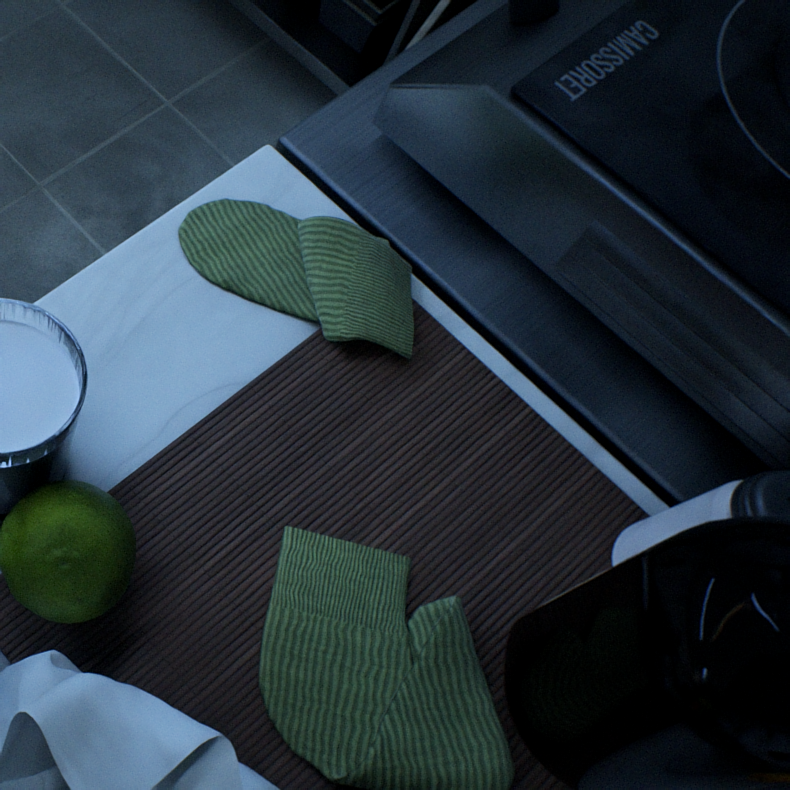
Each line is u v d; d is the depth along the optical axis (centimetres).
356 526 57.1
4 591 54.8
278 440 59.1
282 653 53.6
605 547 57.2
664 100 58.2
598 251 58.5
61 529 48.6
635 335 59.8
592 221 58.2
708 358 57.0
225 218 65.3
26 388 50.5
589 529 57.6
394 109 65.2
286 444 59.0
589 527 57.7
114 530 49.3
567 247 60.7
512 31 63.5
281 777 51.5
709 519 49.3
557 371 62.2
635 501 58.9
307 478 58.2
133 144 181.6
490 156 61.3
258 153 68.2
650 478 60.0
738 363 55.5
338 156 68.3
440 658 52.4
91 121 183.4
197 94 186.9
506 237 64.0
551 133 57.4
